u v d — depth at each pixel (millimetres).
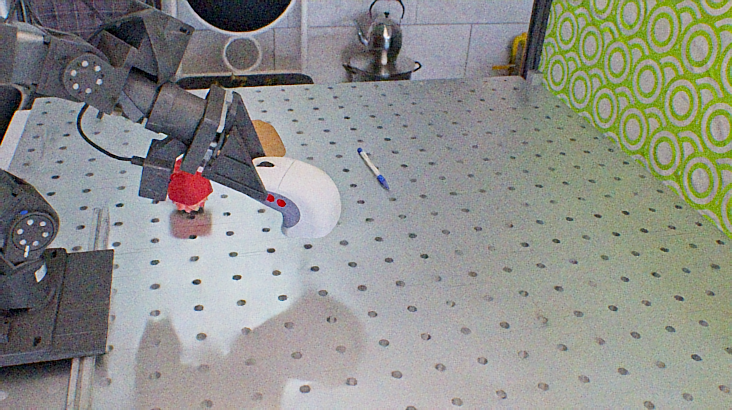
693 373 751
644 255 949
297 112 1295
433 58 2388
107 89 664
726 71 979
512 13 2372
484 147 1214
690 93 1056
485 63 2454
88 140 742
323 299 826
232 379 706
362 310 813
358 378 718
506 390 715
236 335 763
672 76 1093
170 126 726
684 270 930
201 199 961
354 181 1080
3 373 690
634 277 902
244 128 806
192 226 944
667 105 1111
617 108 1245
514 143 1236
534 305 840
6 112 1731
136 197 1000
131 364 714
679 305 856
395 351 756
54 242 891
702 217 1049
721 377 748
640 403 709
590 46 1310
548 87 1479
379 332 781
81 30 1862
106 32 696
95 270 805
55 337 705
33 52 605
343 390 702
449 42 2370
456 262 908
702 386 734
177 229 935
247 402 680
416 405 690
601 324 816
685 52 1058
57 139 1143
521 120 1327
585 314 830
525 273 896
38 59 611
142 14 667
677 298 877
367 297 834
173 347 740
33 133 1158
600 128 1303
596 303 850
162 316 782
